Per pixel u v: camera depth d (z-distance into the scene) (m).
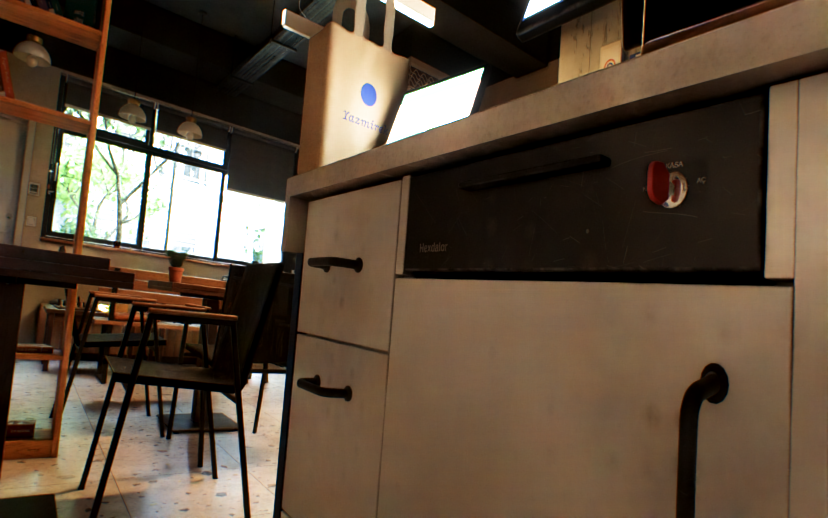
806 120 0.334
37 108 2.481
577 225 0.463
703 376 0.364
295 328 0.914
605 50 3.342
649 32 0.719
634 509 0.398
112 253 6.049
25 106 2.452
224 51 6.281
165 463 2.615
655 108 0.414
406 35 5.657
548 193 0.493
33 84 5.601
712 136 0.378
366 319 0.731
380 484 0.664
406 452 0.628
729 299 0.360
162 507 2.091
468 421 0.550
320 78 0.896
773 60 0.330
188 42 6.025
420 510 0.597
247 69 6.015
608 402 0.424
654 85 0.393
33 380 4.229
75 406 3.546
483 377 0.539
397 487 0.635
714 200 0.373
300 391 0.873
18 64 5.522
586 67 3.488
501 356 0.522
